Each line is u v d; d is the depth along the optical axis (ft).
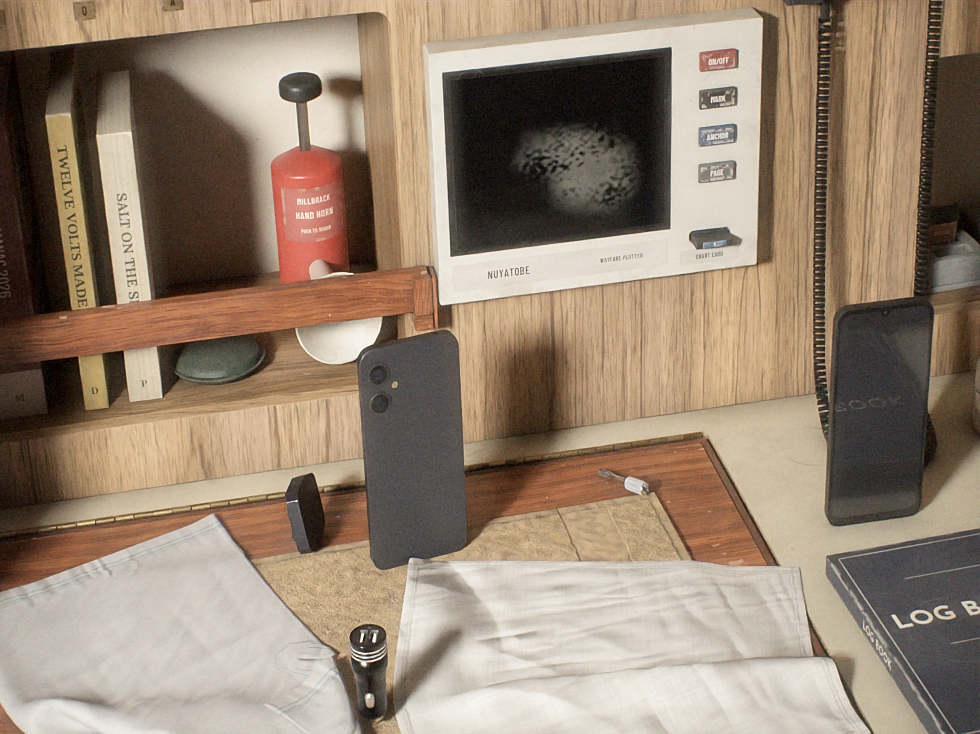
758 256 5.144
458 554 4.711
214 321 4.865
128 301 4.977
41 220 5.562
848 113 5.024
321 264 5.344
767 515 4.829
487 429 5.199
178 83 5.475
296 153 5.330
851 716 4.122
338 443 5.129
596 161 4.842
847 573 4.497
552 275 4.952
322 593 4.596
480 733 4.105
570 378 5.185
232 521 4.917
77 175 4.800
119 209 4.871
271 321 4.896
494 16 4.732
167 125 5.519
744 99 4.857
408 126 4.805
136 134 5.242
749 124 4.888
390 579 4.633
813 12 4.890
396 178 4.912
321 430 5.103
